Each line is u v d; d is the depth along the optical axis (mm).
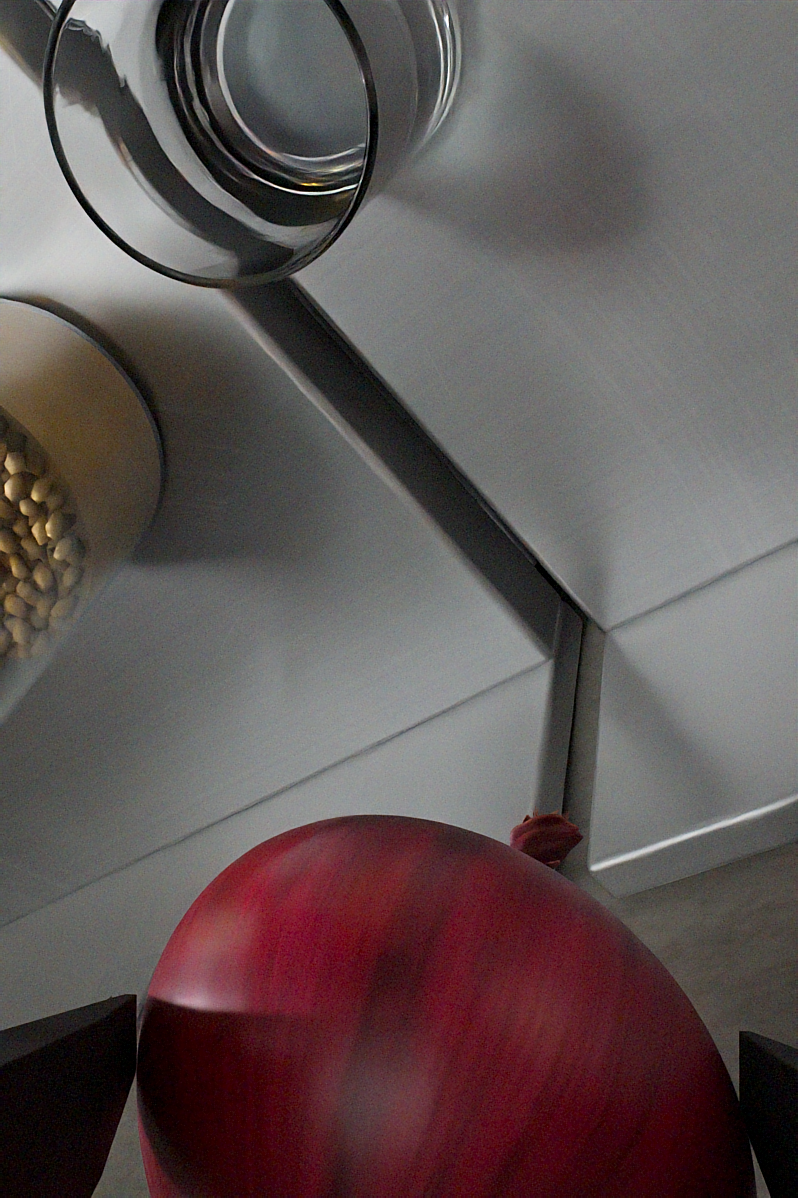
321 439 355
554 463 331
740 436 308
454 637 375
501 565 376
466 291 314
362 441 353
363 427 358
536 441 330
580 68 276
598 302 303
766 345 294
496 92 286
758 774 254
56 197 344
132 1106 364
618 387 313
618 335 306
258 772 440
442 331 323
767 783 249
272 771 437
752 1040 120
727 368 301
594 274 300
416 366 331
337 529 370
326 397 351
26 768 488
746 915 244
